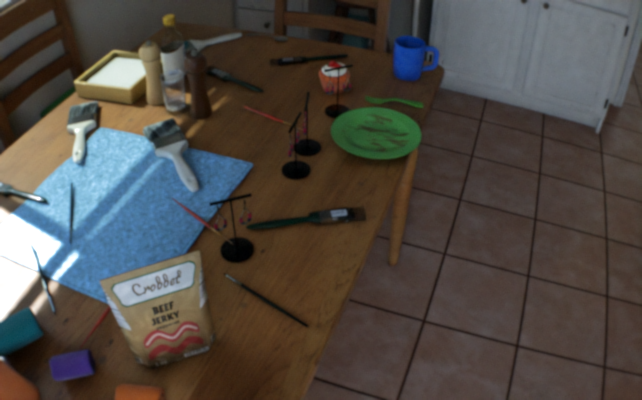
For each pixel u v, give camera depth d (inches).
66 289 34.56
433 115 105.44
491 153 96.59
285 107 51.19
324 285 35.44
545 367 63.53
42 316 32.75
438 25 101.16
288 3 106.63
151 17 86.77
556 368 63.31
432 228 82.13
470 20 98.29
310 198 41.68
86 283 34.82
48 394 28.49
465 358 65.06
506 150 97.42
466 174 92.03
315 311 33.88
